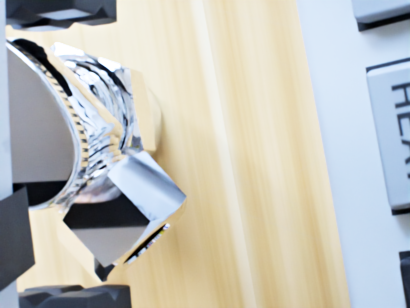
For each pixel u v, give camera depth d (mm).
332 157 184
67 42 221
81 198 164
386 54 177
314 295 211
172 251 217
